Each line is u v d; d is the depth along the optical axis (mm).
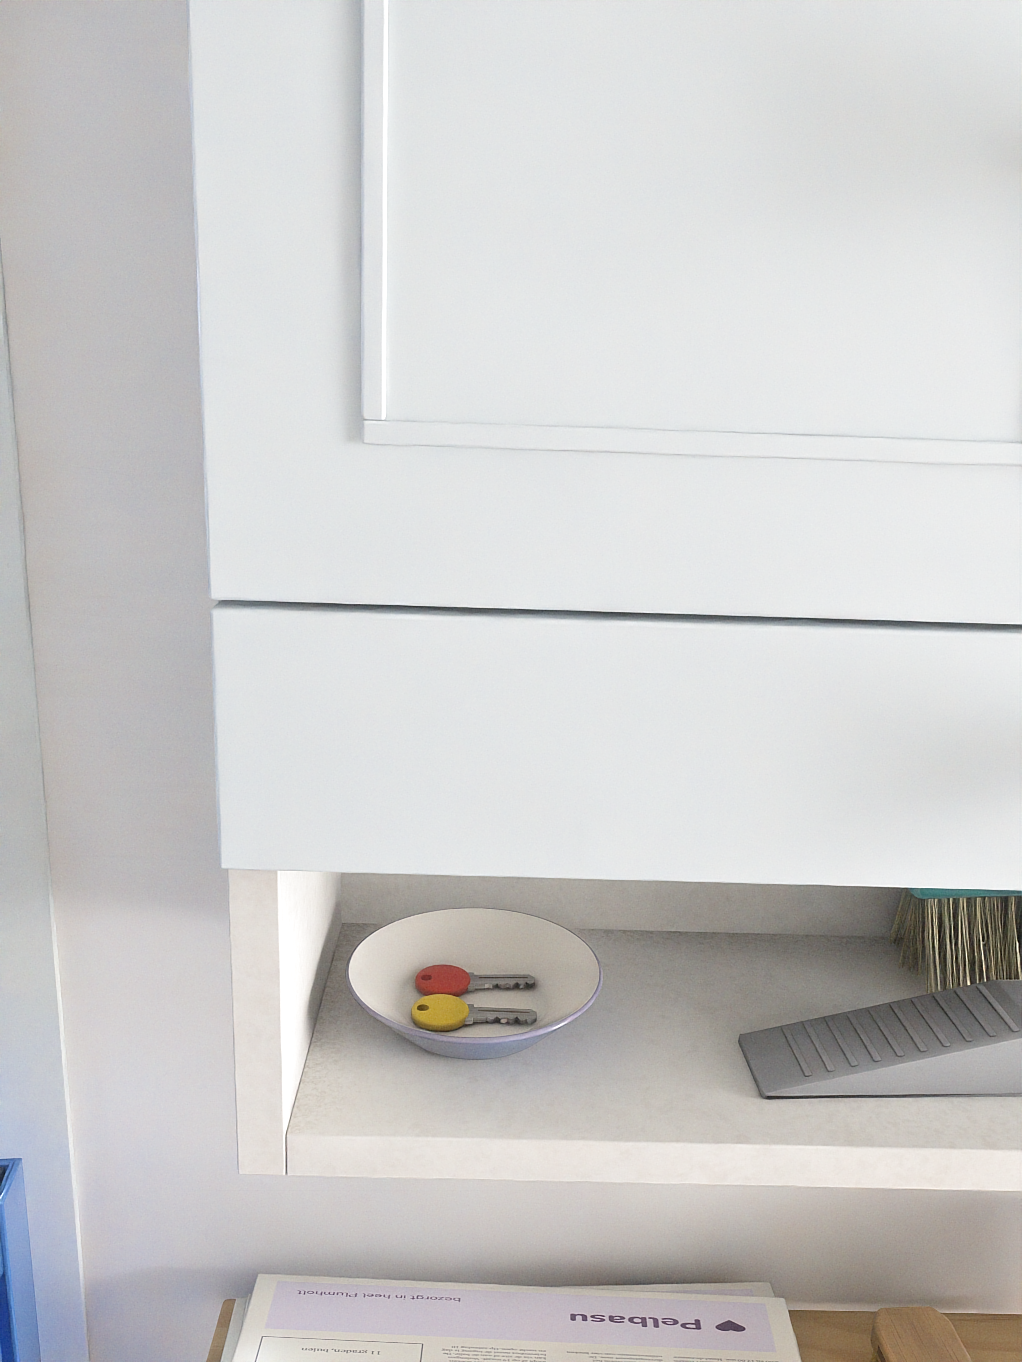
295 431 345
